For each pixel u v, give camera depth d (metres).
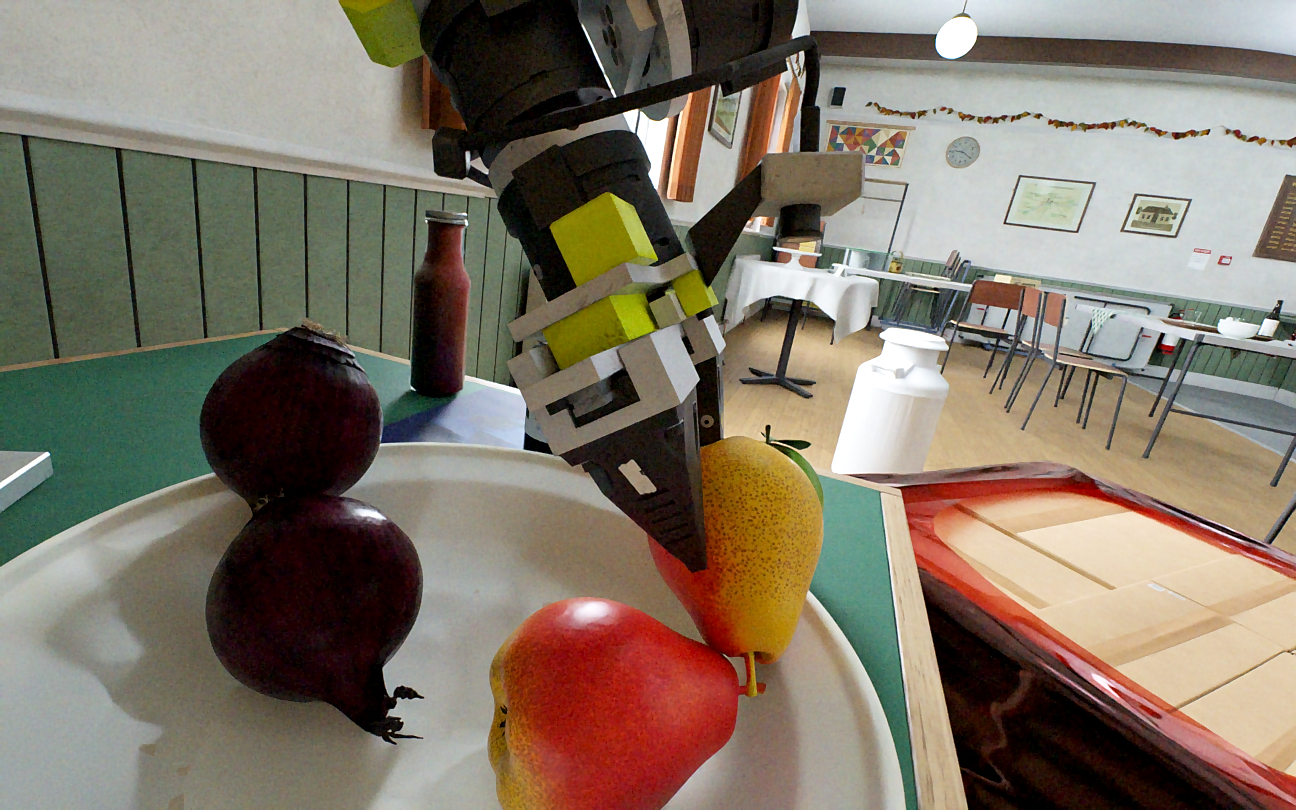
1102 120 6.263
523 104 0.203
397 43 0.229
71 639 0.192
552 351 0.175
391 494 0.311
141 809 0.176
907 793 0.228
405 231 1.284
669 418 0.159
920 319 7.360
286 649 0.191
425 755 0.208
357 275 1.186
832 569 0.381
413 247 1.321
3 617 0.183
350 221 1.137
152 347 0.623
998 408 4.062
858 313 3.328
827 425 3.118
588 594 0.299
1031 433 3.537
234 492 0.271
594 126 0.205
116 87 0.745
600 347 0.171
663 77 0.223
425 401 0.579
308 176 1.027
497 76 0.203
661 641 0.185
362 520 0.218
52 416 0.436
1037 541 0.939
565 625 0.181
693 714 0.177
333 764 0.200
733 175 4.278
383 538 0.218
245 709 0.216
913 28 5.624
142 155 0.784
